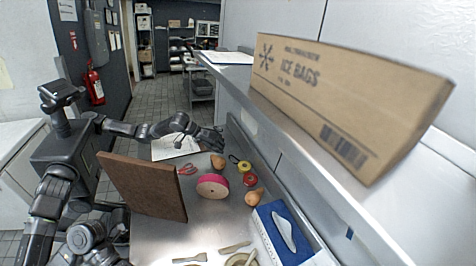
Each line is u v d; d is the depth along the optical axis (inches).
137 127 29.88
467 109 4.84
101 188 53.37
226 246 18.15
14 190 22.84
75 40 43.46
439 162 5.50
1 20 22.12
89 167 21.01
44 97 14.04
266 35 9.52
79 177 17.61
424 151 6.39
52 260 7.14
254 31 26.93
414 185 4.33
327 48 5.55
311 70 6.49
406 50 7.77
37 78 34.66
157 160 30.46
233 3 33.22
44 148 15.06
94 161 23.39
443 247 2.19
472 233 2.17
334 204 4.64
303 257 14.87
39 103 38.17
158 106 120.30
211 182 22.02
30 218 9.61
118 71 95.00
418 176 4.74
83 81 50.43
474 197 3.27
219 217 21.92
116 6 85.18
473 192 3.50
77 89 16.99
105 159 13.84
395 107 3.49
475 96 4.40
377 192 4.22
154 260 15.27
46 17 28.59
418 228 2.87
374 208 3.70
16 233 27.67
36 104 37.76
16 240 26.07
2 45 25.01
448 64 5.53
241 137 35.94
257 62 10.99
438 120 6.43
